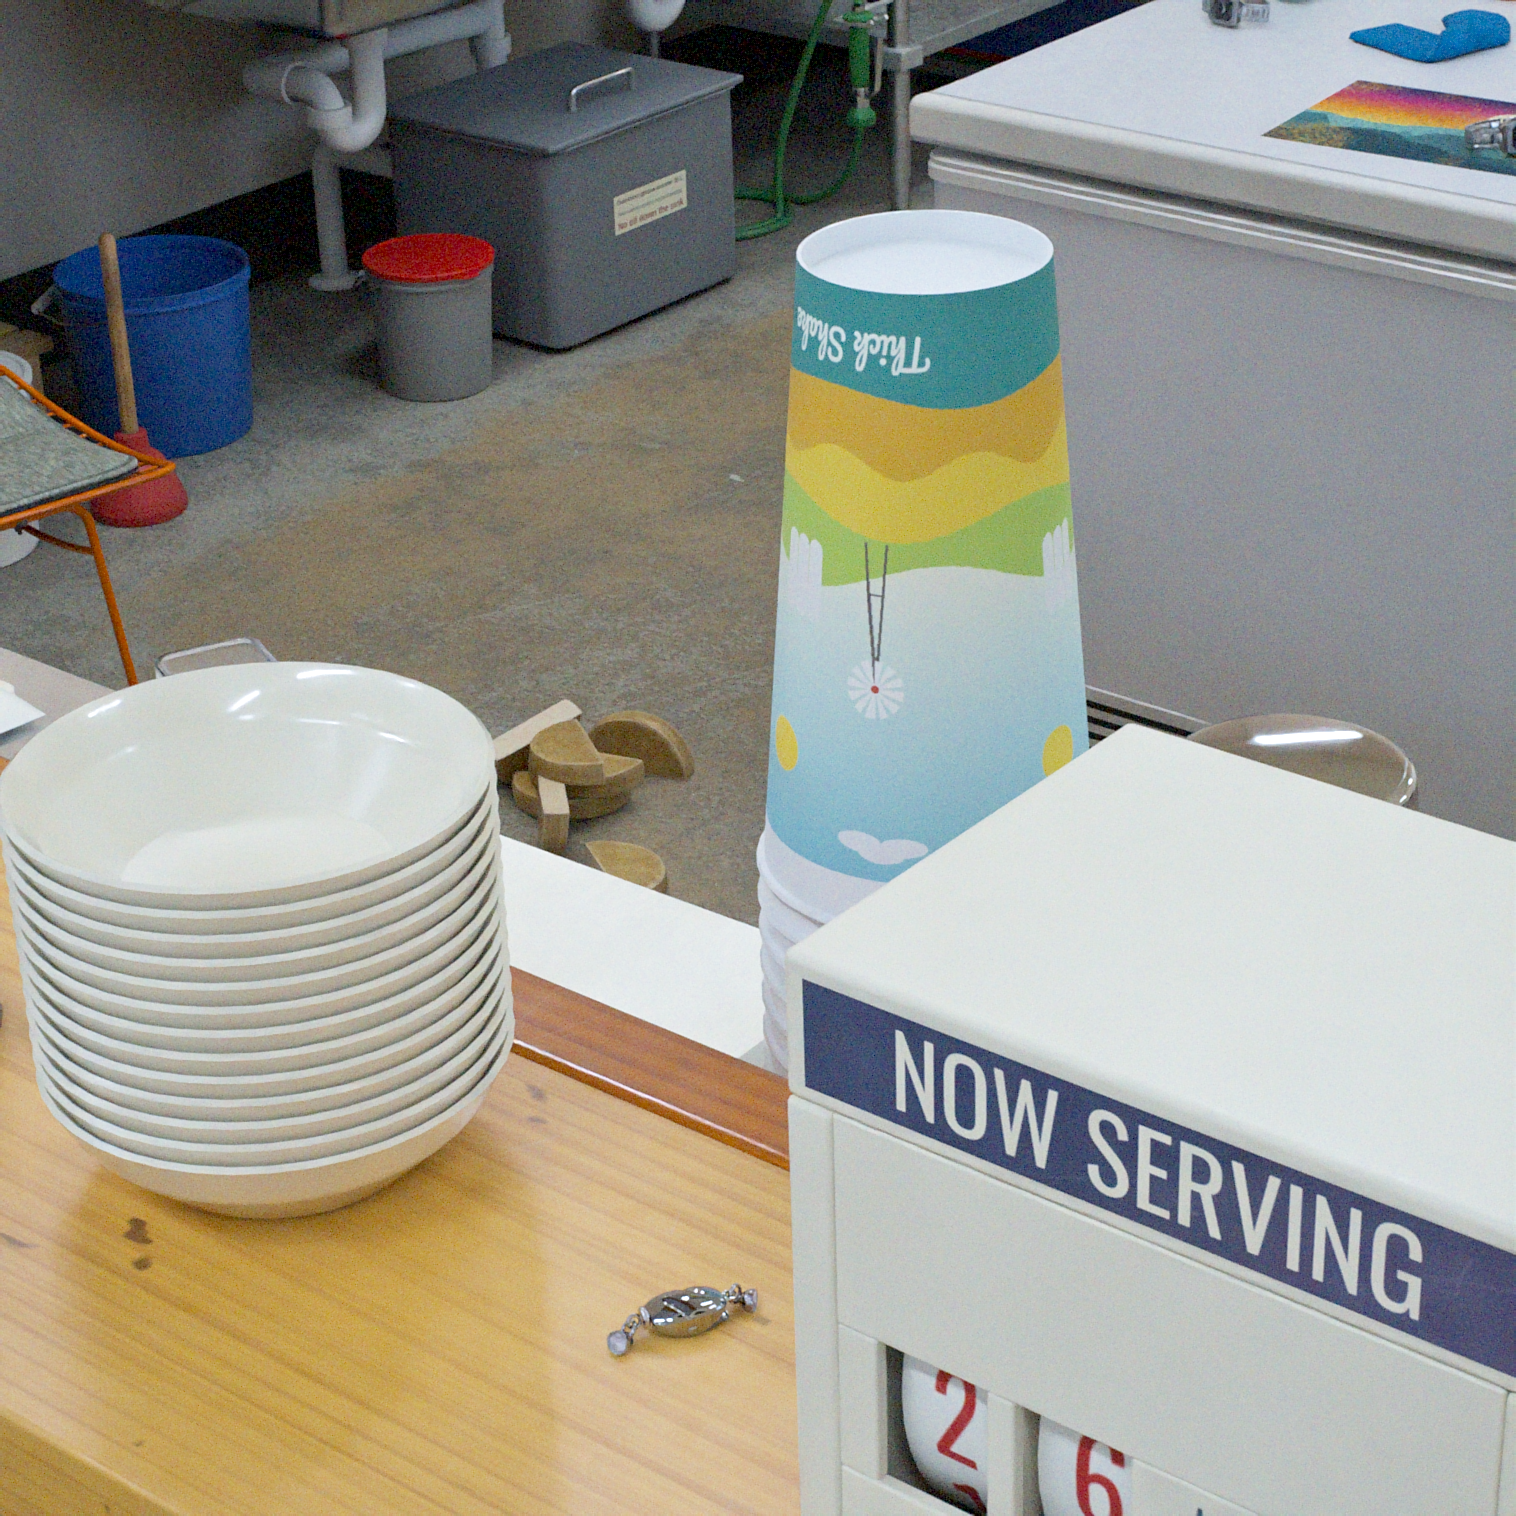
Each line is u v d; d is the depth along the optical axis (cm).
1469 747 321.9
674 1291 74.8
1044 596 83.0
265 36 544.6
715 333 530.5
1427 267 304.8
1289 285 315.2
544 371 518.2
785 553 84.2
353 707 81.4
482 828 76.7
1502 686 317.0
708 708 414.6
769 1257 77.1
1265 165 312.1
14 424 375.2
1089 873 60.6
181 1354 74.6
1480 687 318.6
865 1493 62.9
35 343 492.9
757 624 435.5
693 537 460.7
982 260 82.8
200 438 491.4
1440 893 59.6
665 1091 83.3
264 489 480.4
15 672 220.3
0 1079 84.8
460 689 421.5
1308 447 320.7
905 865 84.5
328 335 535.2
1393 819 62.1
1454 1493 53.5
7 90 507.5
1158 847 61.4
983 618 82.1
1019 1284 58.1
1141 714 345.7
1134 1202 55.5
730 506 469.7
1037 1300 58.0
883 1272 60.2
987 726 83.2
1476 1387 52.4
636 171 524.0
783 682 85.4
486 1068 78.5
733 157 610.3
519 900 188.1
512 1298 76.0
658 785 397.2
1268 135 320.0
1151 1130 54.6
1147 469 333.8
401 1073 75.6
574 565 453.7
